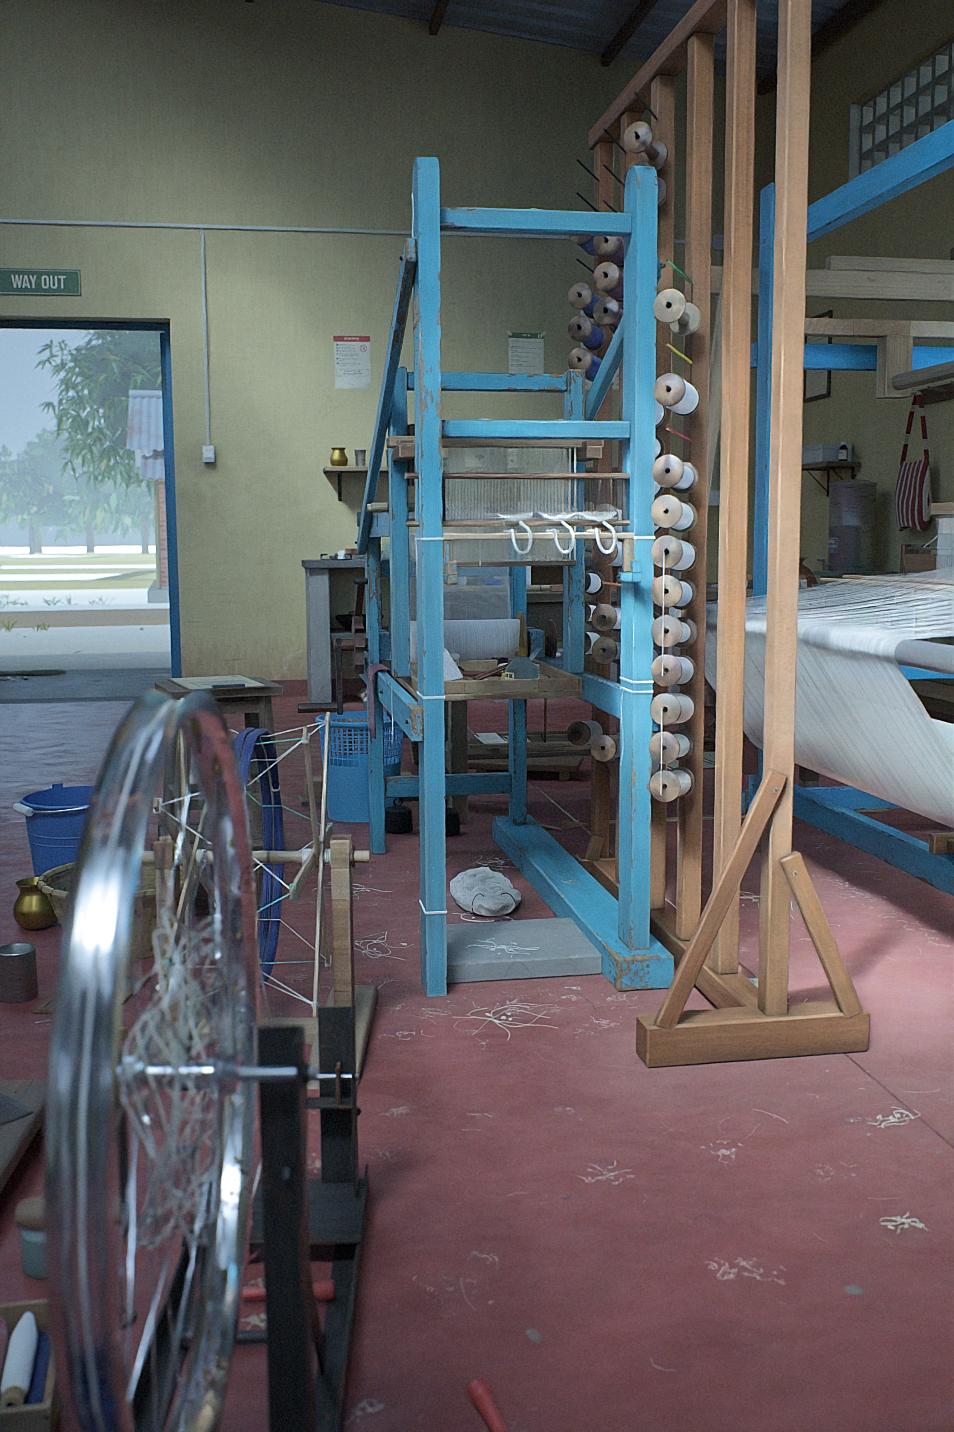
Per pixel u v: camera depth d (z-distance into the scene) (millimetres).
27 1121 1922
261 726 3730
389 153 7424
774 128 7765
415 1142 1993
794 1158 1932
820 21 6805
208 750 1227
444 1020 2501
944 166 2769
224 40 7205
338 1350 1472
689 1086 2191
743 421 2405
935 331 3721
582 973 2749
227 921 1380
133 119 7180
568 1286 1604
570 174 7605
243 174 7310
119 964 810
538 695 3007
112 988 805
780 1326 1518
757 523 3742
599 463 3324
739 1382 1417
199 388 7418
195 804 3686
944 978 2717
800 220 2132
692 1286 1602
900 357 3691
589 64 7543
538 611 4175
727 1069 2260
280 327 7448
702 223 2568
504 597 3730
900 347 3687
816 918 2278
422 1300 1576
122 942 817
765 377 3653
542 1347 1482
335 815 4297
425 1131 2030
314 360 7502
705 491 2637
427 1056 2326
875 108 6669
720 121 7708
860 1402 1381
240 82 7246
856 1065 2272
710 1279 1616
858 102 6791
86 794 3460
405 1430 1344
